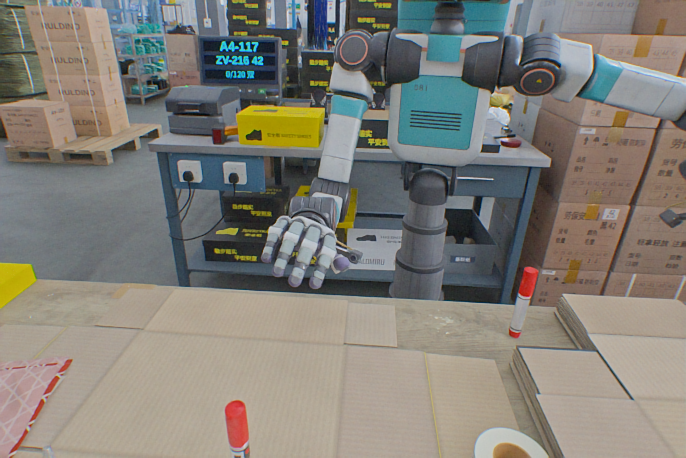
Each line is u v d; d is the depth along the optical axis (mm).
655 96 831
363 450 477
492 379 579
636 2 1724
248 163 1722
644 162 1597
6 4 4426
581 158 1606
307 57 2474
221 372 579
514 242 1799
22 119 3897
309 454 471
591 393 509
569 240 1755
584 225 1722
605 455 435
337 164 966
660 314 657
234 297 740
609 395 507
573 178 1641
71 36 4032
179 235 1893
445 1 835
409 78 925
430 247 1122
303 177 3807
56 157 4003
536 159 1618
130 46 6780
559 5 1793
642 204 1669
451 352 629
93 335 642
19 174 3714
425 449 480
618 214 1693
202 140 1749
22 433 478
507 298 1924
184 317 687
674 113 842
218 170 1744
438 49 877
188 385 557
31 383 538
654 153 1579
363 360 607
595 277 1823
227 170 1705
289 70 3003
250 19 3408
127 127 4790
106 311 699
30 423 494
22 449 471
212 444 480
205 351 616
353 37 931
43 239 2617
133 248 2537
